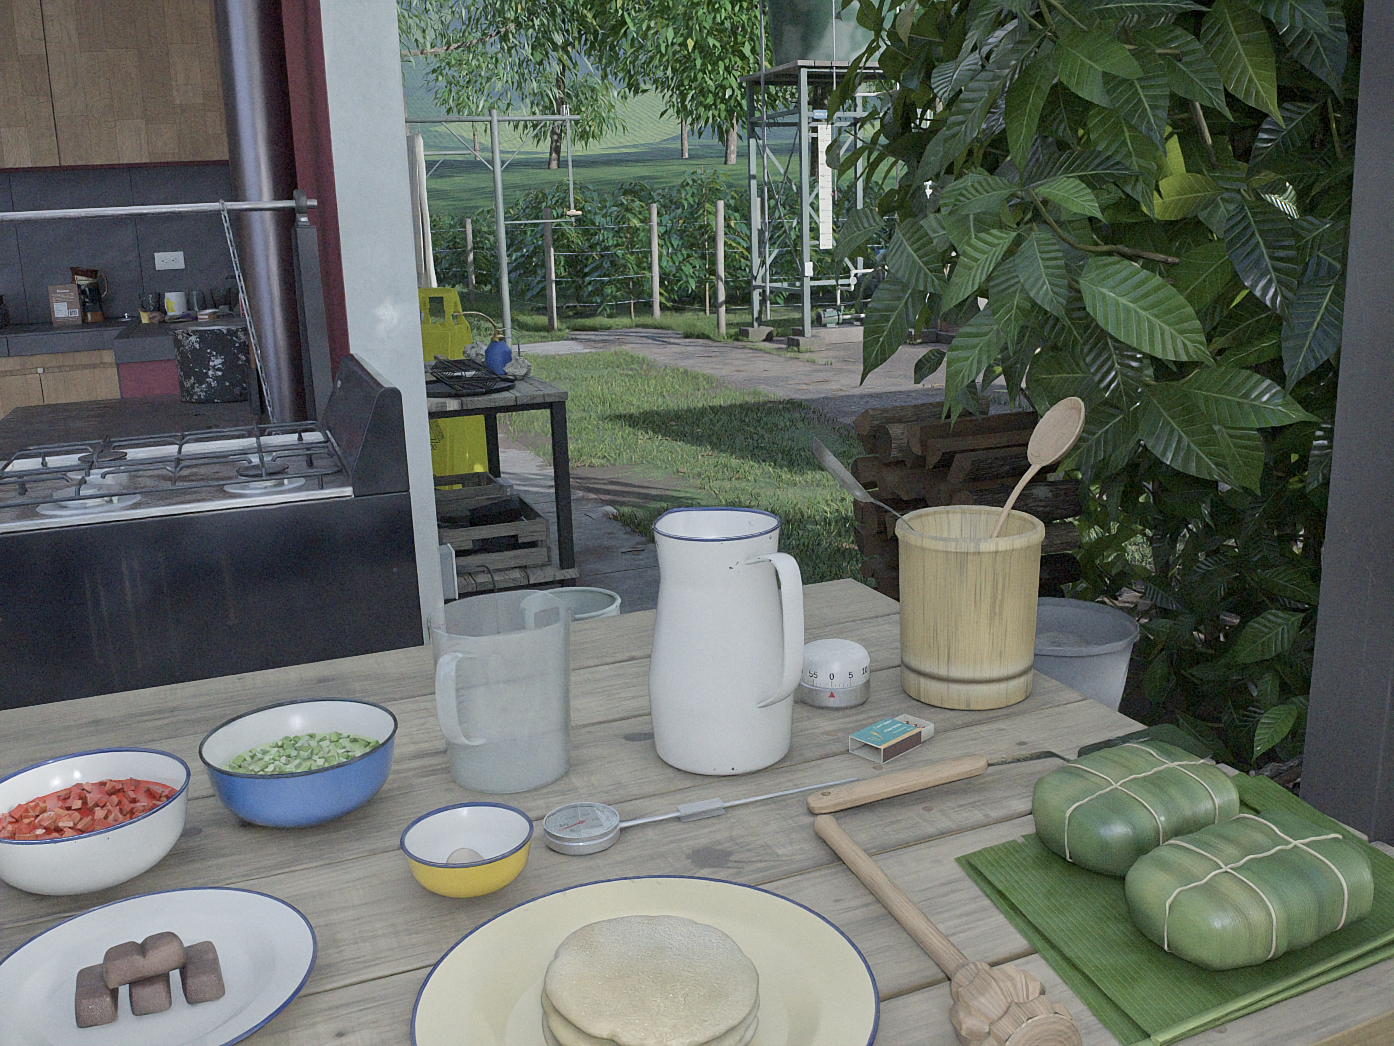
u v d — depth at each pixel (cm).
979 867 84.1
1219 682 258.0
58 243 489.1
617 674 124.1
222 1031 67.6
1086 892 80.5
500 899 83.3
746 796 97.1
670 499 546.3
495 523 354.2
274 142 268.1
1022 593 110.0
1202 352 150.4
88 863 80.8
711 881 80.7
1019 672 112.1
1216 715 294.9
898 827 91.3
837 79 1130.1
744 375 953.2
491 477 401.3
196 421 344.7
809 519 495.6
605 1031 63.6
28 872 80.2
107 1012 69.7
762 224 1667.3
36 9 440.6
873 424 325.2
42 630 153.6
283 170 270.6
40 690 155.0
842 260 354.4
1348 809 126.1
